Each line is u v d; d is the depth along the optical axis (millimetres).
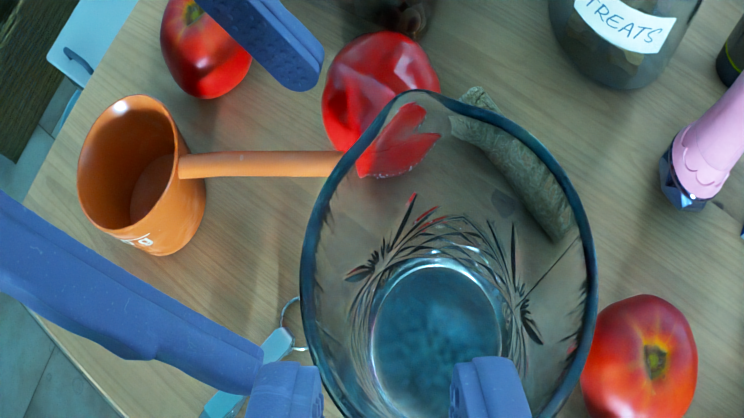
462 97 313
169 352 127
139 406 299
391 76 279
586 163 318
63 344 313
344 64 288
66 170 347
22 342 1127
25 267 99
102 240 330
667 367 230
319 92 345
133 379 304
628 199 310
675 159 275
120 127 302
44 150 1265
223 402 282
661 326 235
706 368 278
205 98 329
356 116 280
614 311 248
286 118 342
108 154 304
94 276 112
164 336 125
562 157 320
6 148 1273
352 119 281
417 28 329
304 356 301
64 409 1077
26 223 101
